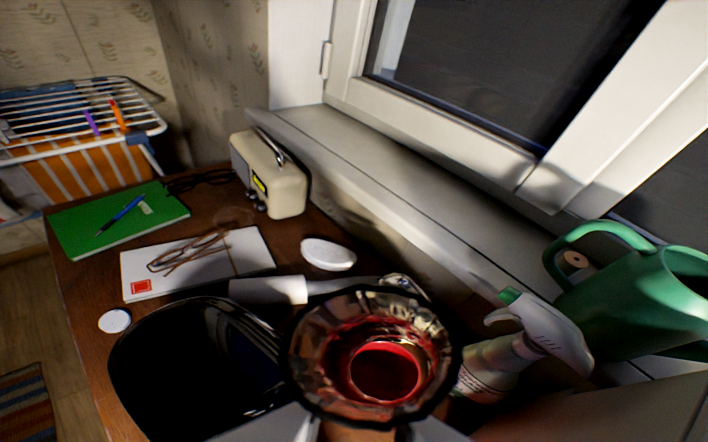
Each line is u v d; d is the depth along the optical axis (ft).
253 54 1.858
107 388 1.112
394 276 1.261
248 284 1.404
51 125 3.037
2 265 4.173
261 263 1.646
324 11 1.689
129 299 1.396
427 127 1.558
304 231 1.914
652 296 0.718
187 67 2.962
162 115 4.014
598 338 0.872
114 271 1.526
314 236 1.893
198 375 0.767
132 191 1.951
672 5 0.696
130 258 1.556
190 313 0.931
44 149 2.298
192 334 0.859
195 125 3.719
